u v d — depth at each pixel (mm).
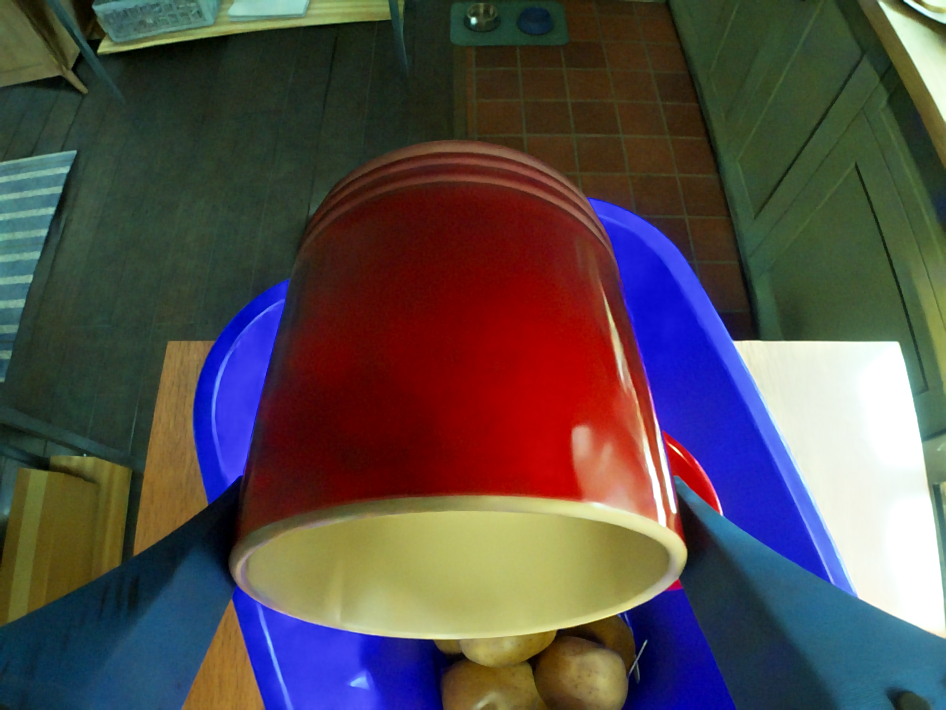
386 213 114
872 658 61
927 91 688
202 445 250
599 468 82
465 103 1839
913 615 547
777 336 1302
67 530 1037
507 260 103
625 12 2025
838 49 960
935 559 569
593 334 100
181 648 80
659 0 2042
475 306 94
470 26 1967
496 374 86
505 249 105
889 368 659
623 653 479
